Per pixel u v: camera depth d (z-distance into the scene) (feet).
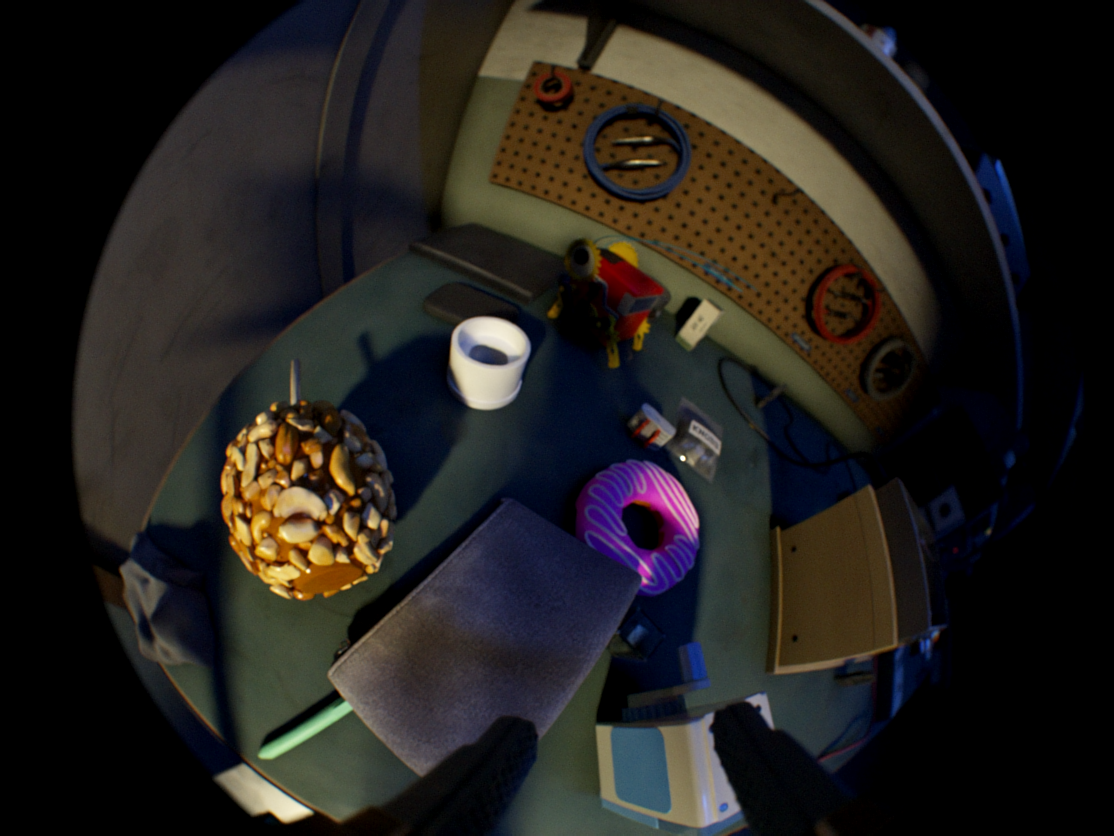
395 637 0.347
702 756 0.194
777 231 1.088
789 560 0.784
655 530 0.760
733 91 0.638
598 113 0.888
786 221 1.028
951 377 0.987
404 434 0.640
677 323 1.602
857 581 0.495
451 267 1.086
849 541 0.590
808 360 1.544
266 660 0.211
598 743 0.362
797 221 1.001
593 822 0.223
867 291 1.062
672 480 0.727
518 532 0.553
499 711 0.289
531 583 0.473
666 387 1.162
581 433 0.856
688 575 0.712
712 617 0.656
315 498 0.250
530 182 1.234
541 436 0.796
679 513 0.688
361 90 0.366
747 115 0.719
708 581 0.721
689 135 0.877
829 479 1.416
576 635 0.406
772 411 1.506
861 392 1.526
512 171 1.194
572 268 0.979
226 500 0.186
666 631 0.597
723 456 1.062
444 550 0.537
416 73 0.483
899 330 1.092
